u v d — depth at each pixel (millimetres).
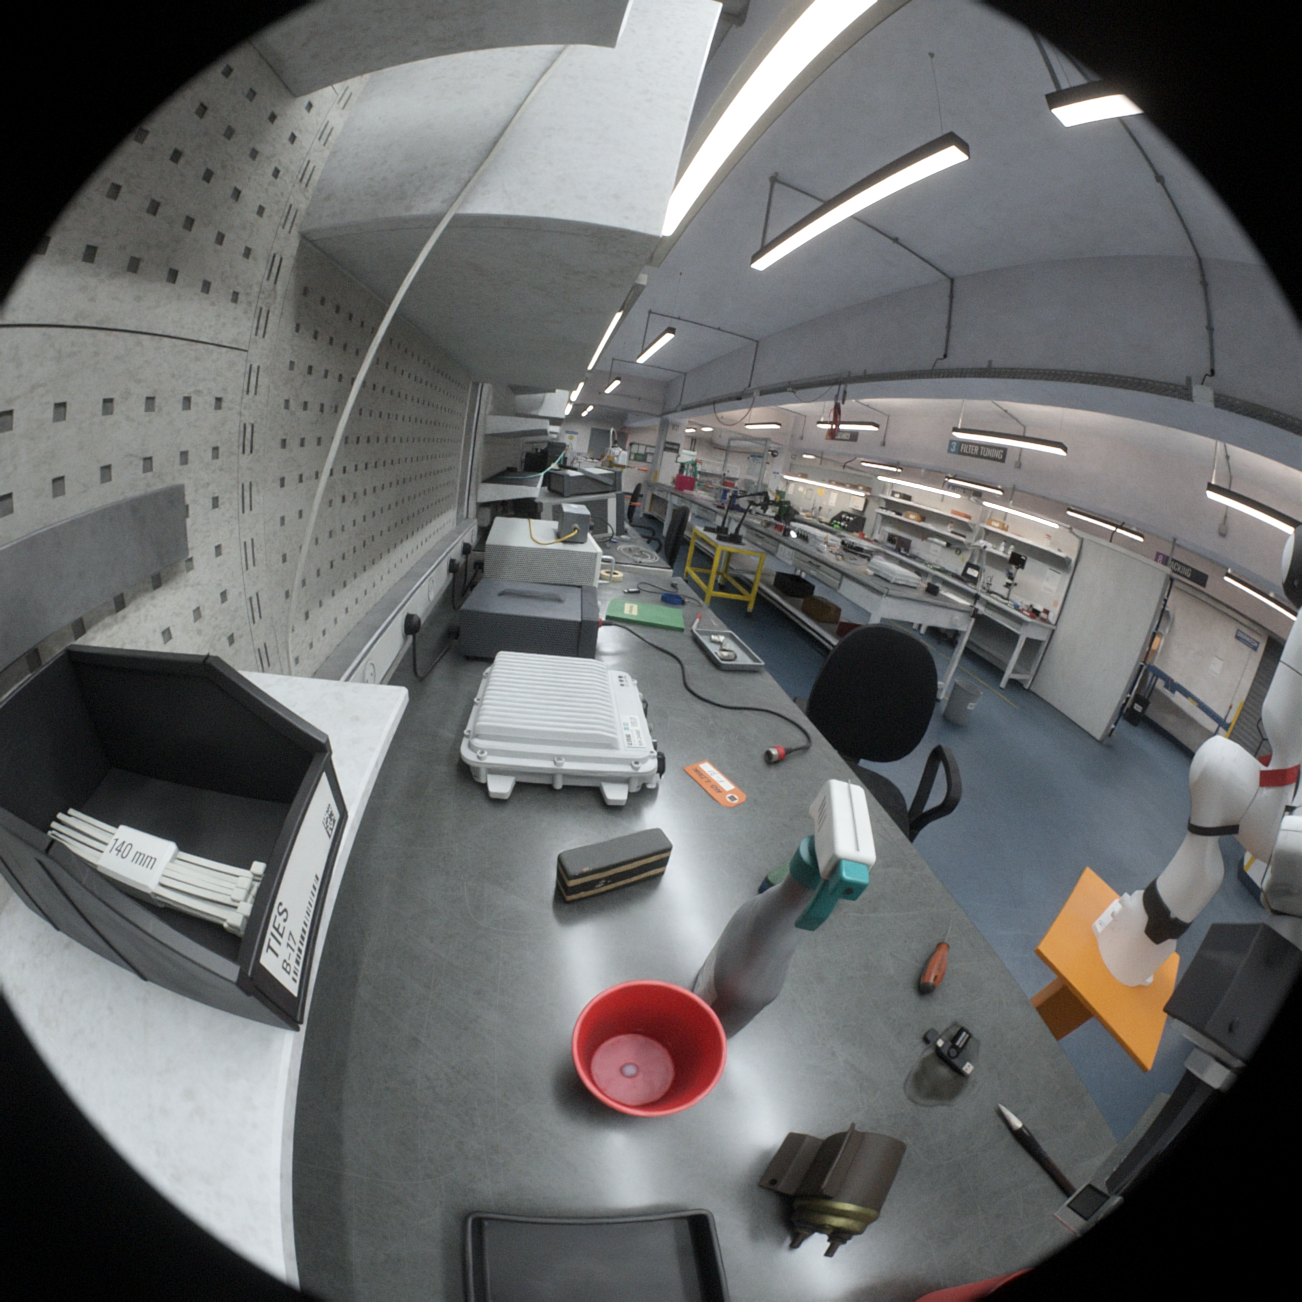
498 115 163
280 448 286
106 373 70
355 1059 195
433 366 692
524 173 204
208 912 79
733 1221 121
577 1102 219
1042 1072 179
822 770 706
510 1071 234
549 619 828
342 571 487
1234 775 188
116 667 95
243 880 96
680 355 6011
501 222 233
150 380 107
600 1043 269
